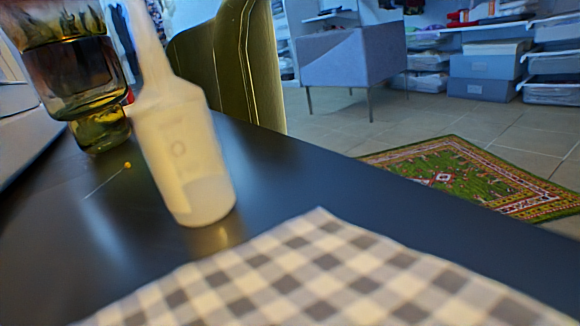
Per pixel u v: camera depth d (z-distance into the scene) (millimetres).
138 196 131
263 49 270
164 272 79
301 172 119
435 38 2180
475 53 1924
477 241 63
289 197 103
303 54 2293
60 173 199
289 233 82
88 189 154
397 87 2703
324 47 2091
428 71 2563
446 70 2494
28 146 231
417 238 70
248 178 124
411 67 2566
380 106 2410
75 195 150
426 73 2538
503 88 1851
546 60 1593
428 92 2514
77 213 127
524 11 1611
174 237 94
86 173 183
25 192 176
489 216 70
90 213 124
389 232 75
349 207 90
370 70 1930
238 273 71
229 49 246
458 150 1420
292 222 86
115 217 116
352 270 64
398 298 54
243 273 70
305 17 3560
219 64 258
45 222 125
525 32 1872
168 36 3279
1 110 208
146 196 129
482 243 62
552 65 1579
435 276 56
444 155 1411
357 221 83
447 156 1394
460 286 52
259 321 56
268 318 56
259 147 155
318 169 118
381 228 77
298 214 92
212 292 66
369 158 1572
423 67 2400
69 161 227
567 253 55
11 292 82
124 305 67
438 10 2347
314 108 2767
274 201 103
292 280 65
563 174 1056
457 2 2178
